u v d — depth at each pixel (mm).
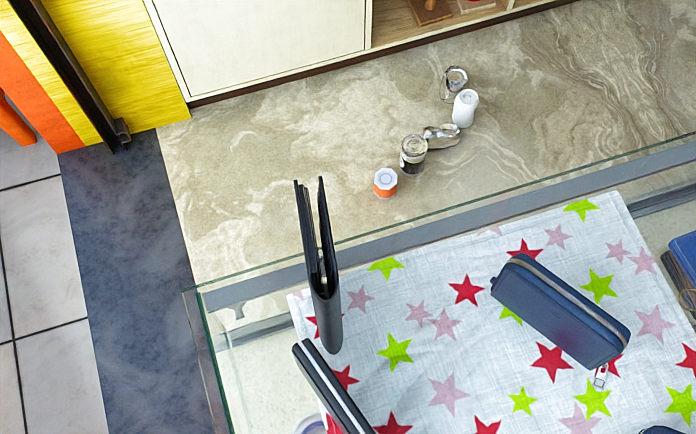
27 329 1817
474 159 2013
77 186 1981
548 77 2125
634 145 2029
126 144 2035
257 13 1763
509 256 869
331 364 816
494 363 816
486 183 1982
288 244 1909
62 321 1825
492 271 861
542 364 815
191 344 1800
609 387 805
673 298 847
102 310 1837
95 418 1728
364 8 1879
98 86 1820
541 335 829
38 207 1955
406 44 2141
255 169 2002
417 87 2113
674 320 836
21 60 1656
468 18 2090
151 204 1959
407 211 1948
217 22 1746
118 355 1789
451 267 863
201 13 1701
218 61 1880
